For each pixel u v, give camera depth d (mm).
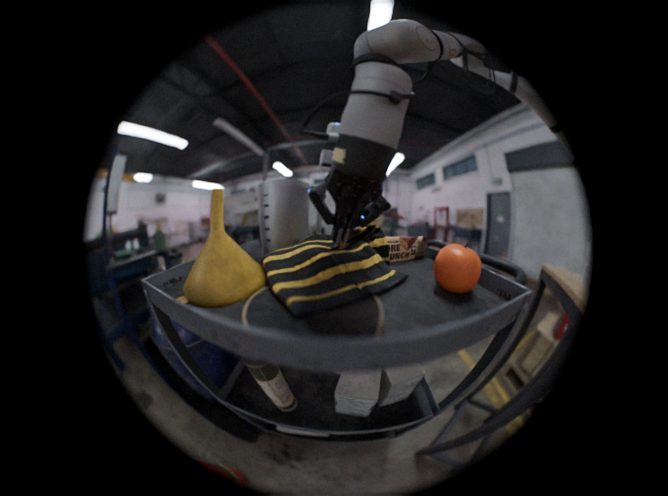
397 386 189
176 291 131
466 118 1915
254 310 135
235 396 191
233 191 8665
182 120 1269
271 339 70
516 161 1125
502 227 2299
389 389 190
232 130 2257
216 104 1545
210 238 155
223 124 1871
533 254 1158
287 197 302
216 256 148
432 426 238
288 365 76
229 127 2104
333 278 200
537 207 916
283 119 3274
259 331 71
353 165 141
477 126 1959
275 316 130
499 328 70
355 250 253
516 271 117
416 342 68
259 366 152
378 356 71
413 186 7788
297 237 339
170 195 4368
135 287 522
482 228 3030
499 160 1759
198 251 4386
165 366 254
